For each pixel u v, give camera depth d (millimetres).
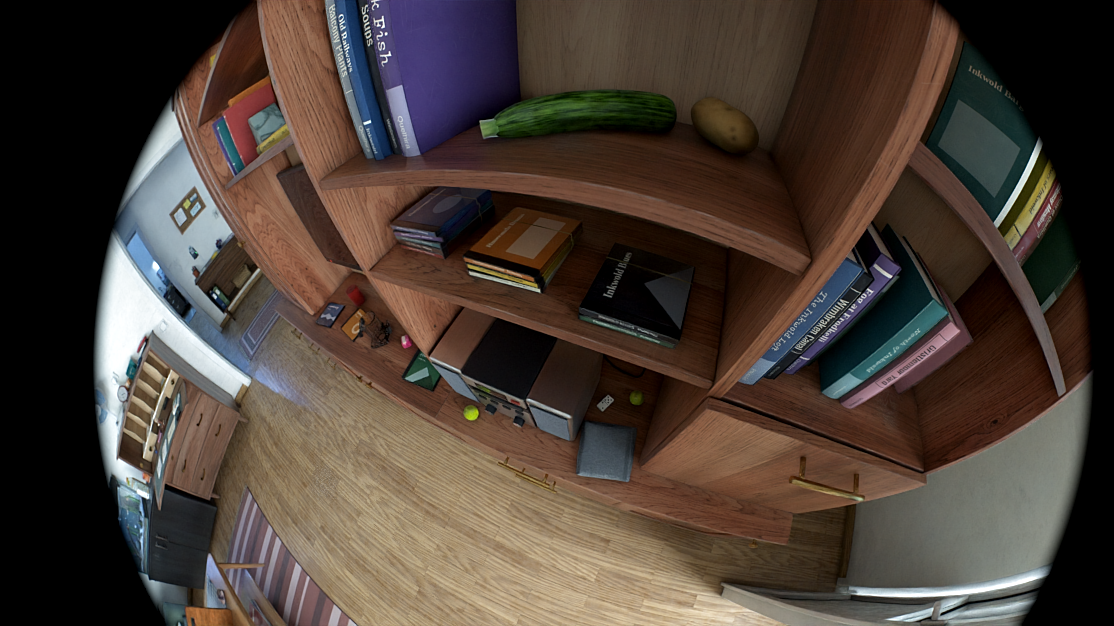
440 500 1176
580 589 1024
